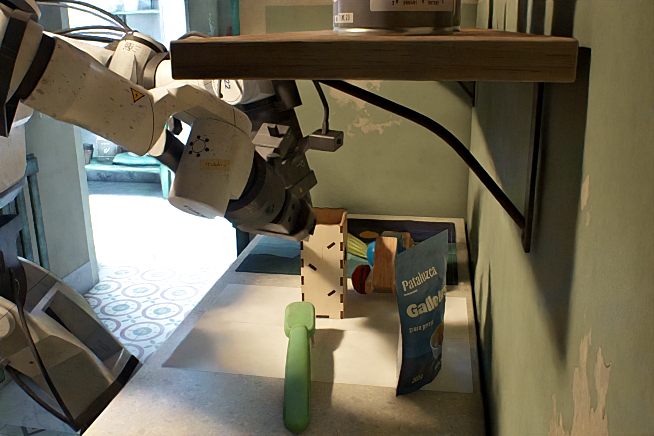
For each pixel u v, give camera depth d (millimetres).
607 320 266
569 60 317
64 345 1005
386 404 775
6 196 977
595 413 277
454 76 329
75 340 1018
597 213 291
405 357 780
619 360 246
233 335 953
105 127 616
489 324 806
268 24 1480
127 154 4726
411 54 329
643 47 231
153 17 4699
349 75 338
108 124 614
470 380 824
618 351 248
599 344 276
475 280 1108
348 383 822
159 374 846
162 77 1039
